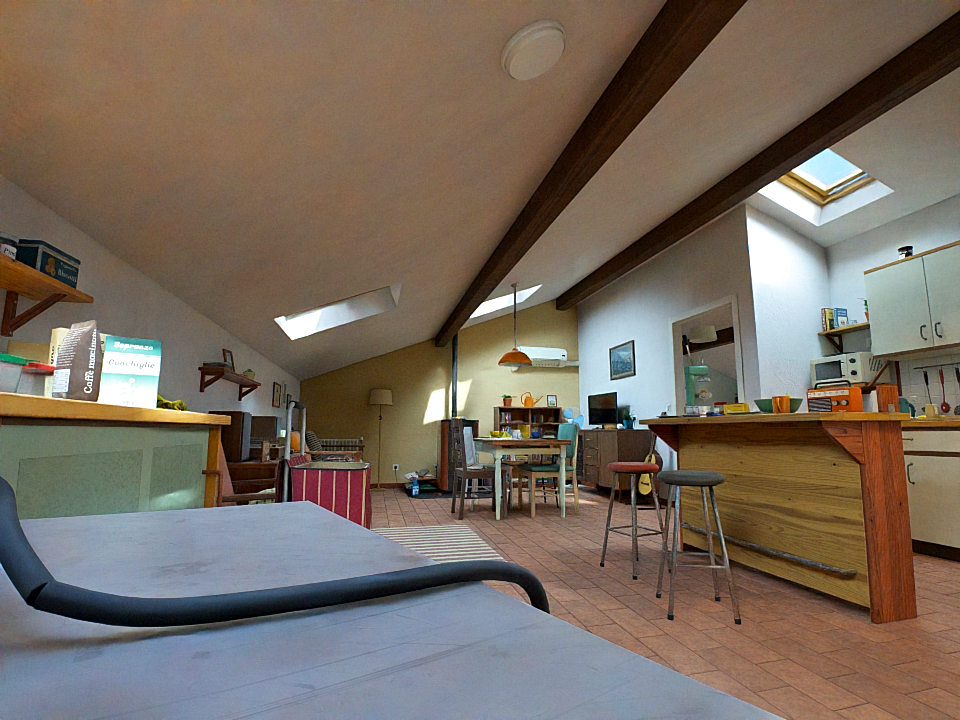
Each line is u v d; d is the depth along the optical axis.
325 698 0.091
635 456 5.349
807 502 2.257
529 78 1.570
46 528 0.236
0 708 0.083
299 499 1.559
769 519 2.476
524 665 0.105
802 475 2.291
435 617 0.133
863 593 1.963
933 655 1.610
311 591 0.135
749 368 4.038
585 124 2.060
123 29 0.950
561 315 7.527
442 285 4.105
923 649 1.660
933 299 3.116
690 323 6.758
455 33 1.308
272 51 1.148
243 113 1.316
